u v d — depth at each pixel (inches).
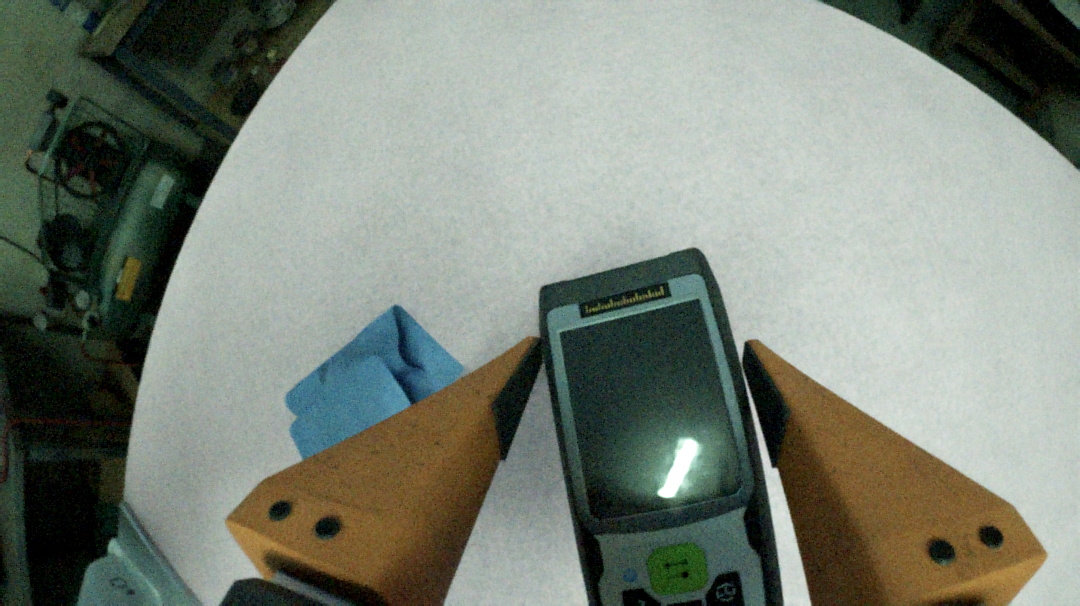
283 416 11.78
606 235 11.85
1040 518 8.07
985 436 9.26
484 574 10.24
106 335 32.25
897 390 10.06
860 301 10.71
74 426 22.13
